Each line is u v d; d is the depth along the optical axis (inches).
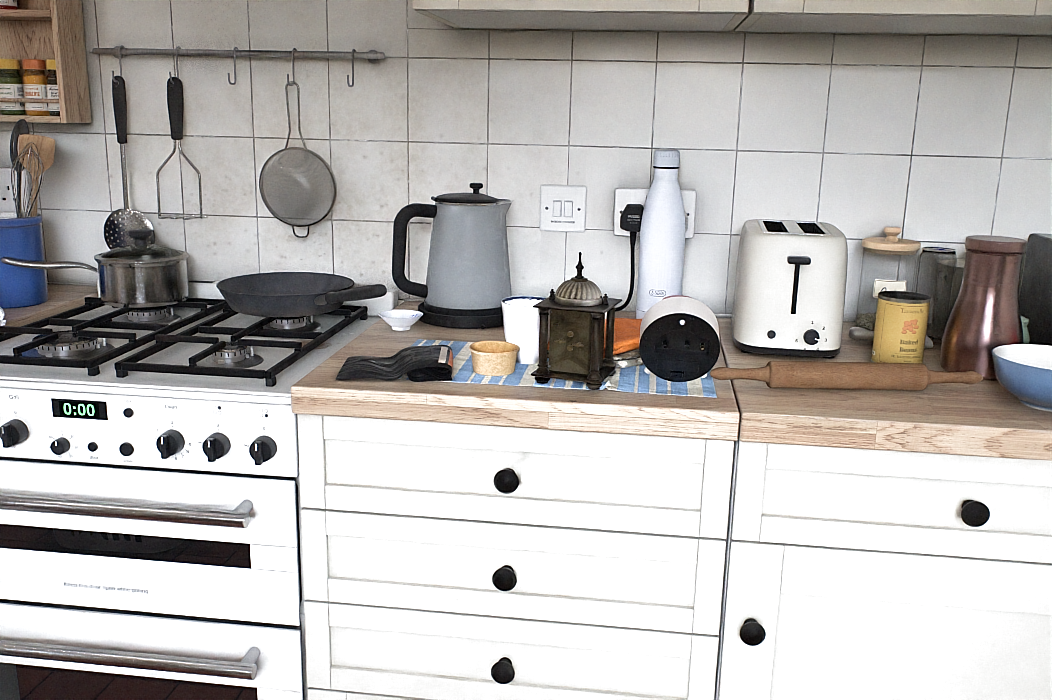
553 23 63.75
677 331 52.07
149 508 52.28
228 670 53.87
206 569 55.24
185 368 54.18
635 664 53.63
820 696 52.63
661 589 52.37
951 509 49.24
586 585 52.89
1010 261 54.22
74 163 75.32
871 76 66.32
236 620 56.91
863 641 51.55
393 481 52.94
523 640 53.85
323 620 55.21
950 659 51.15
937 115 66.35
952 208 67.65
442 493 52.41
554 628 53.42
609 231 71.15
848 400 50.83
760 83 67.37
